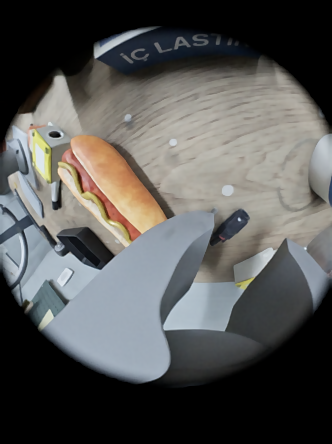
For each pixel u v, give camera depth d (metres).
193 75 0.054
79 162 0.075
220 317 0.157
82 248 0.261
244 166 0.086
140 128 0.088
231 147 0.081
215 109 0.067
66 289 0.286
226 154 0.085
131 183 0.092
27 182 0.204
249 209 0.107
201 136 0.082
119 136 0.096
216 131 0.077
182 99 0.068
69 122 0.091
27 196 0.249
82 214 0.190
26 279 0.344
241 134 0.072
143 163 0.108
